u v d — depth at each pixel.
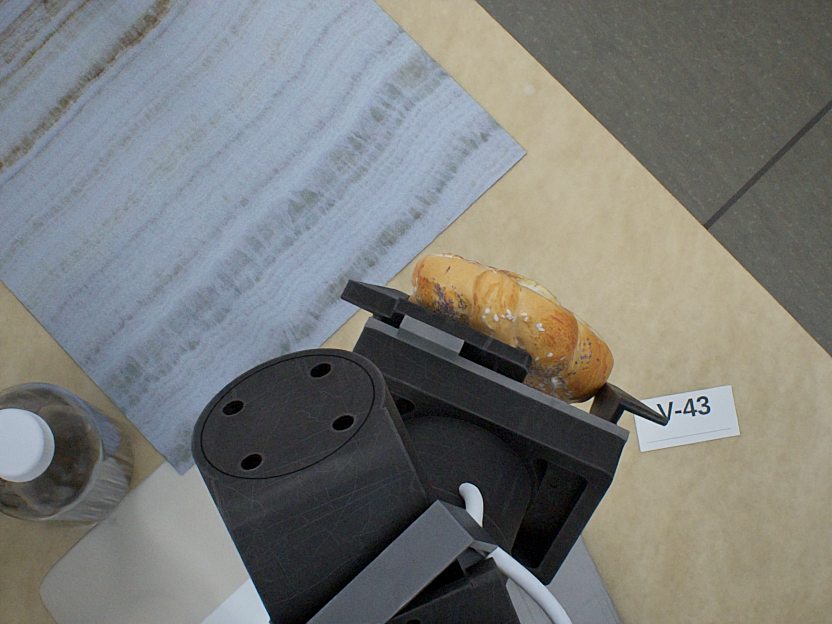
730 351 0.834
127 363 0.831
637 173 0.847
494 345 0.599
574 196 0.845
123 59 0.855
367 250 0.840
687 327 0.836
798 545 0.819
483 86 0.854
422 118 0.850
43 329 0.835
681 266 0.840
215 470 0.484
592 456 0.582
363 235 0.841
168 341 0.833
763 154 1.681
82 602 0.814
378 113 0.851
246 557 0.475
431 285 0.660
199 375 0.830
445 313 0.659
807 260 1.664
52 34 0.857
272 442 0.487
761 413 0.829
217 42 0.856
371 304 0.602
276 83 0.853
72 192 0.844
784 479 0.824
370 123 0.850
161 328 0.834
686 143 1.682
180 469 0.823
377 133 0.849
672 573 0.817
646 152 1.680
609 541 0.820
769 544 0.820
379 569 0.481
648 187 0.846
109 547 0.819
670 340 0.835
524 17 1.701
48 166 0.846
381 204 0.844
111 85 0.853
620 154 0.849
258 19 0.858
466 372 0.593
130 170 0.846
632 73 1.693
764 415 0.829
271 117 0.850
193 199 0.844
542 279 0.839
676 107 1.688
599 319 0.836
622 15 1.702
